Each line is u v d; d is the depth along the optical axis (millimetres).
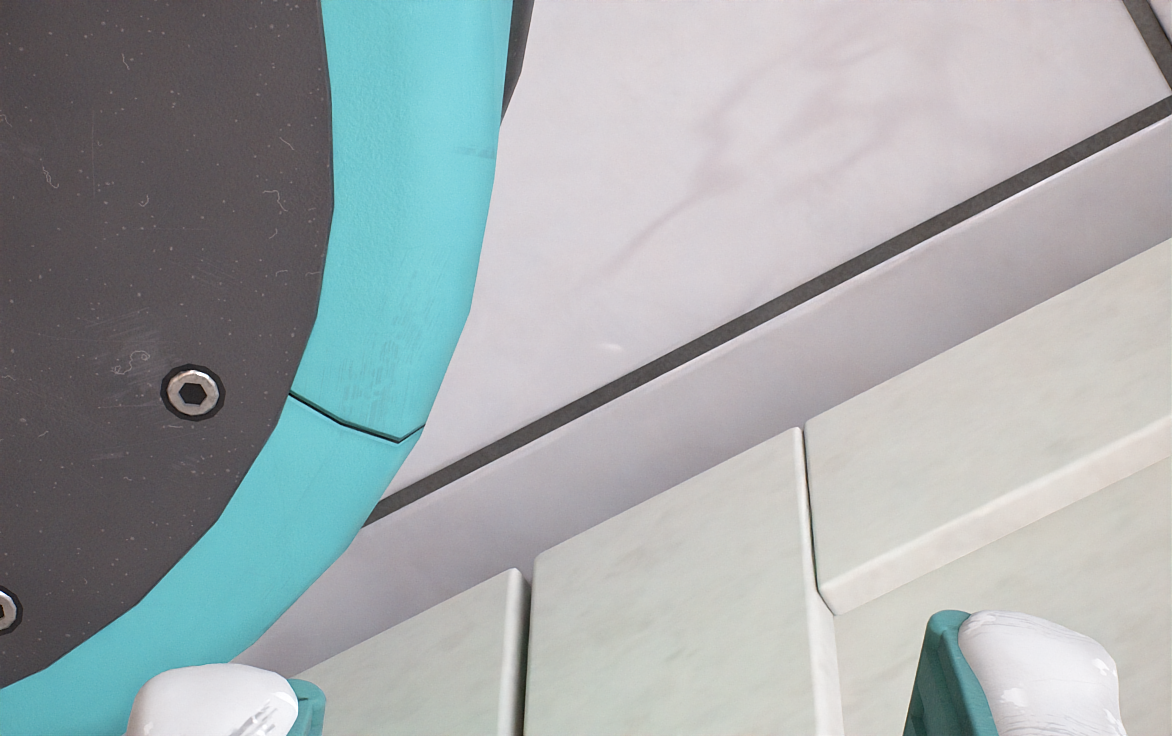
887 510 551
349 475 421
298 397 413
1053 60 669
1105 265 692
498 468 720
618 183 685
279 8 386
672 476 720
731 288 697
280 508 421
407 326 409
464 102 396
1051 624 222
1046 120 676
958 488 544
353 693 604
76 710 437
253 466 418
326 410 414
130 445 416
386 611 739
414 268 405
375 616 740
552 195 687
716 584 562
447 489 723
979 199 686
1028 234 689
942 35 667
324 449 417
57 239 402
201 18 387
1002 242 690
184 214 400
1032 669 213
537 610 590
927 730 220
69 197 399
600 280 696
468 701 577
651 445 716
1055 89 672
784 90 674
